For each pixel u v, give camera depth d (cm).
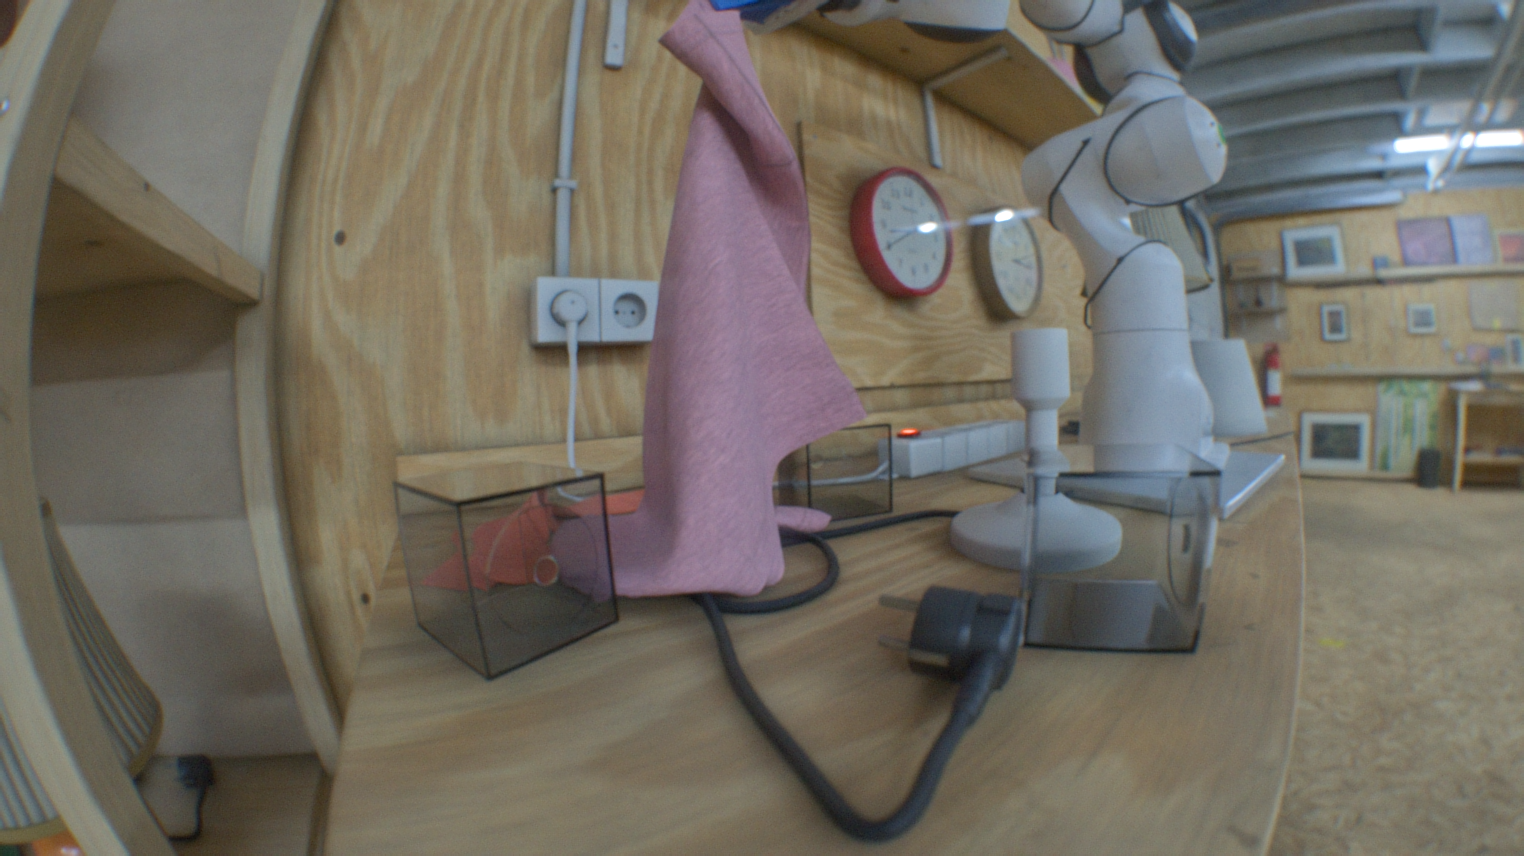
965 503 43.2
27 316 5.2
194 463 29.8
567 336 49.4
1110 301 44.5
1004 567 27.4
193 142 27.2
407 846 8.0
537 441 53.1
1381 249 218.4
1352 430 255.2
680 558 23.4
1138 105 39.2
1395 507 175.3
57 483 18.1
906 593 25.5
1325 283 269.2
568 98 52.0
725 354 25.9
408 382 45.1
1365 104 132.2
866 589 26.6
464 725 13.9
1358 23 94.1
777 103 71.4
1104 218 45.3
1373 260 225.9
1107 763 10.6
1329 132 183.7
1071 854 7.9
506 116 49.6
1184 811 7.8
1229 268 347.6
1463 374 157.7
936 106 94.9
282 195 34.0
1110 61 55.3
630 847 9.6
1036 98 92.4
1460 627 59.4
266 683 32.1
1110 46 53.5
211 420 31.1
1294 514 25.7
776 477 61.4
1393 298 214.7
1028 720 13.7
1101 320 46.0
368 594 41.7
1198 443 39.2
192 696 26.1
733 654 19.2
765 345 33.3
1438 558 102.9
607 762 13.1
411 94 43.0
